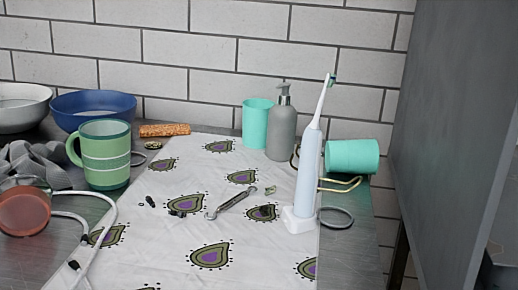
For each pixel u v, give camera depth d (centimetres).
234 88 115.0
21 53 120.7
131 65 117.1
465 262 52.4
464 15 63.9
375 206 120.6
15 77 123.5
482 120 52.4
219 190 88.1
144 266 66.5
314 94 112.4
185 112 119.4
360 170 95.5
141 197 84.0
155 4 110.6
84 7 113.6
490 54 52.3
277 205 84.3
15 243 69.7
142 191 86.0
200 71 114.8
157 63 115.8
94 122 87.5
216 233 75.1
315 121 71.9
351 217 81.5
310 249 72.7
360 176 90.5
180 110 119.5
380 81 108.8
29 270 64.4
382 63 107.2
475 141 53.8
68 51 118.4
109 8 112.7
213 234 74.8
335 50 107.8
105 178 84.1
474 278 51.7
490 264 63.5
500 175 47.0
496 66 50.1
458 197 57.4
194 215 79.6
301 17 106.4
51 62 120.3
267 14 107.3
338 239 75.8
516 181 81.5
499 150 46.7
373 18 104.0
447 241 59.7
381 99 110.3
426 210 71.6
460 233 55.2
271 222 79.1
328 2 104.3
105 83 120.0
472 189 52.9
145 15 111.9
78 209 79.2
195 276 65.2
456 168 59.5
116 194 84.6
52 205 79.9
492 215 48.7
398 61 106.5
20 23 117.7
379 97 110.2
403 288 128.3
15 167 80.0
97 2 112.6
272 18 107.5
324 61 109.2
